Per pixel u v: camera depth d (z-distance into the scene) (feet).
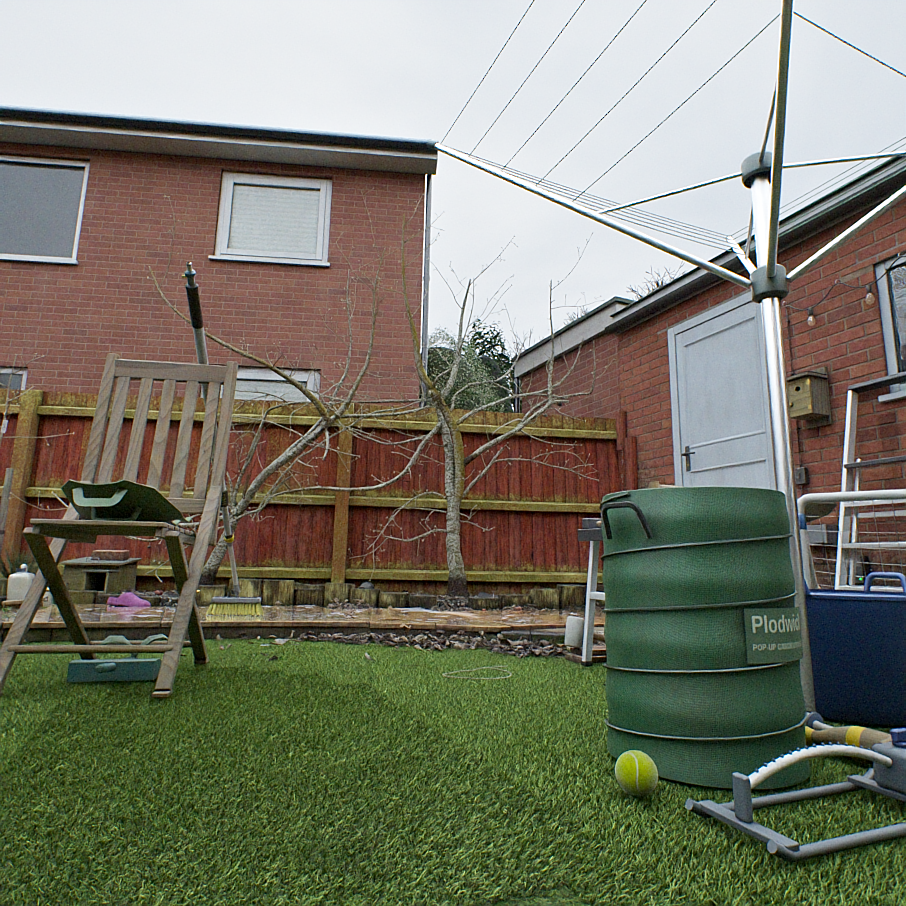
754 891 2.311
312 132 20.926
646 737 3.506
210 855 2.542
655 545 3.631
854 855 2.623
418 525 15.964
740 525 3.501
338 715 4.748
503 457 16.671
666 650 3.482
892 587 9.353
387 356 21.019
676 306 15.681
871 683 4.693
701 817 2.975
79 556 15.001
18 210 20.938
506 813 2.975
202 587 12.629
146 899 2.159
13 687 5.498
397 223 21.978
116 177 21.262
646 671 3.536
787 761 2.816
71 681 5.701
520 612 12.104
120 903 2.178
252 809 2.979
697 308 14.996
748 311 13.618
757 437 13.096
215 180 21.601
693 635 3.430
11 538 14.592
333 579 15.141
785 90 4.157
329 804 3.047
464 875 2.371
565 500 16.623
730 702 3.324
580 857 2.499
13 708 4.741
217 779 3.416
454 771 3.533
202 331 7.059
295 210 21.933
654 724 3.472
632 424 16.810
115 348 20.158
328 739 4.218
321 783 3.333
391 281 21.543
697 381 14.848
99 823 2.801
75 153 21.278
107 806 2.955
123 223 20.978
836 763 3.735
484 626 9.178
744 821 2.673
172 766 3.569
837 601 4.805
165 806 2.998
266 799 3.117
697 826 2.815
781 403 4.963
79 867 2.424
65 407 15.493
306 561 15.500
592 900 2.207
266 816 2.889
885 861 2.527
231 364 7.323
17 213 20.915
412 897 2.231
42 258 20.353
